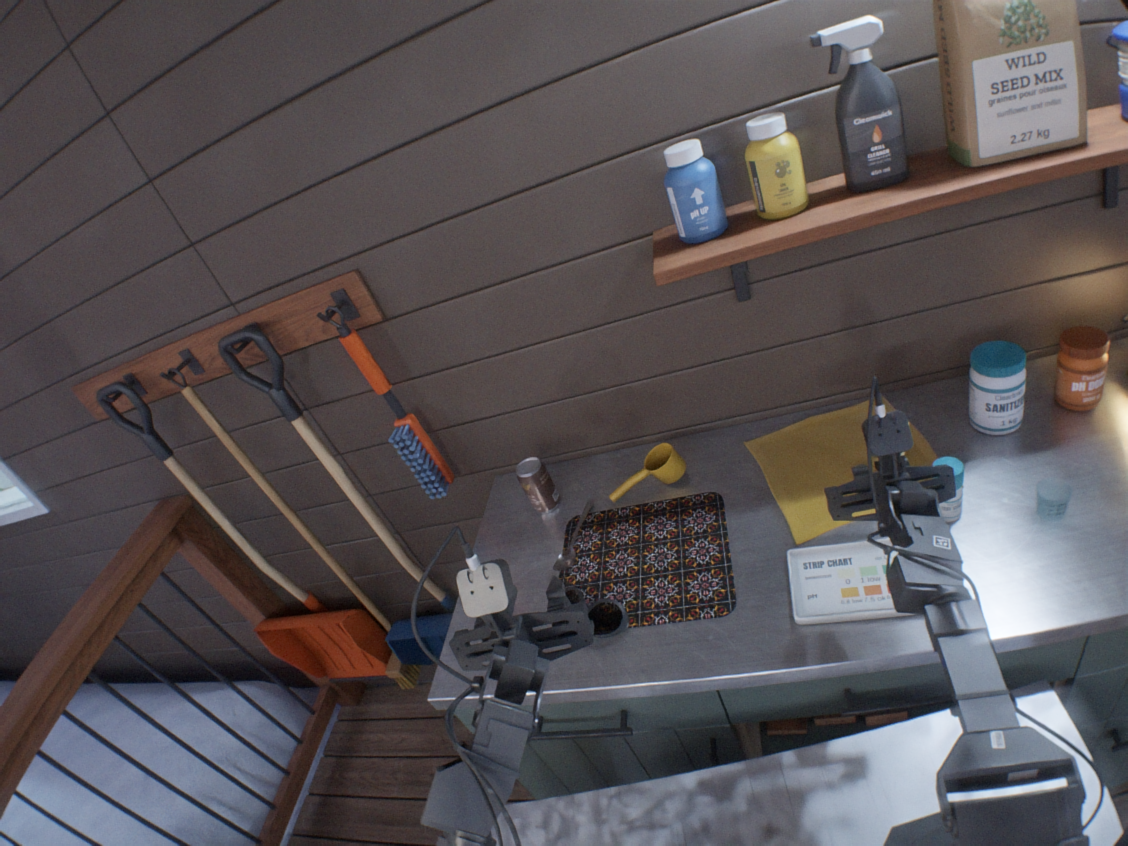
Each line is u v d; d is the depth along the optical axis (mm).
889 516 640
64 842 1632
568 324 1245
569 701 987
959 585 526
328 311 1215
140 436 1484
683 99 965
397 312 1281
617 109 988
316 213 1168
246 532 1825
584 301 1209
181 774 1798
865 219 849
